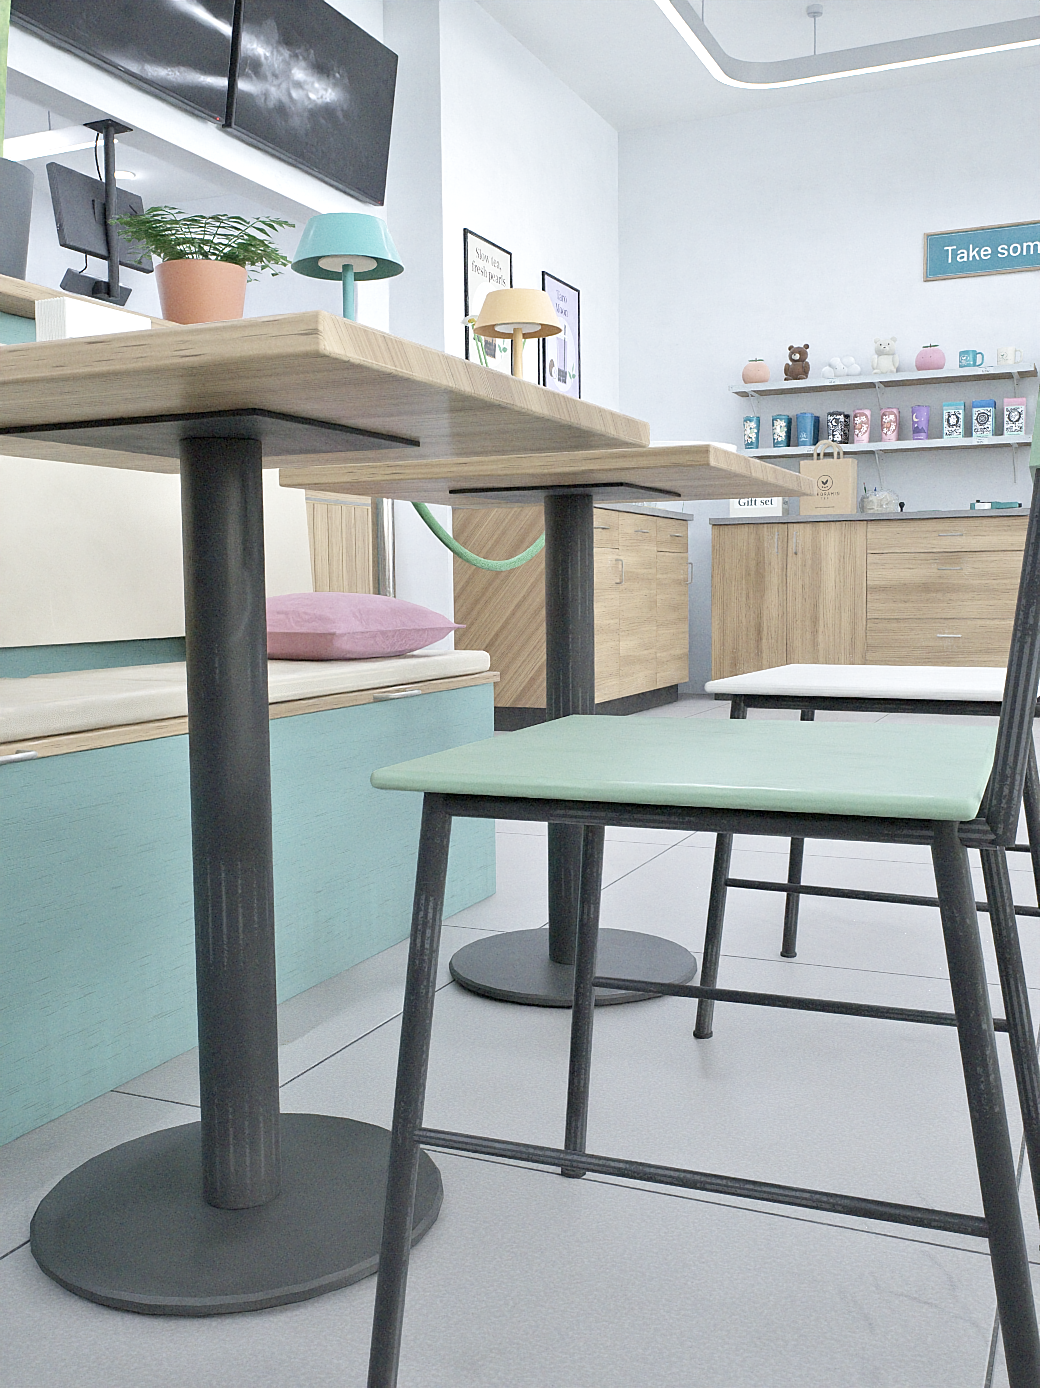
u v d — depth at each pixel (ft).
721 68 17.456
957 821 2.495
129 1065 5.041
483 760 3.017
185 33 12.829
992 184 20.183
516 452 4.381
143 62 12.381
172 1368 3.181
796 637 20.547
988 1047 2.473
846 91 20.799
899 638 19.909
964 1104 4.735
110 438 3.682
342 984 6.251
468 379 3.059
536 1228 3.855
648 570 19.173
